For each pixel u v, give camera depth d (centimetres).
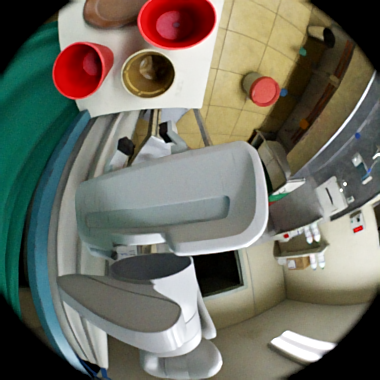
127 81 16.4
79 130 21.6
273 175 135.8
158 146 46.1
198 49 16.9
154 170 9.6
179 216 8.7
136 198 9.5
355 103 22.9
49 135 15.9
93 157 25.6
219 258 448.3
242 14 33.2
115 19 6.8
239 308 117.5
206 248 6.6
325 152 84.2
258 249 165.6
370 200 33.9
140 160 51.2
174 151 10.5
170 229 8.3
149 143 44.0
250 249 165.1
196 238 7.0
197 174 8.8
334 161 79.5
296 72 75.4
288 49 53.8
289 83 90.9
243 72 88.5
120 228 9.3
